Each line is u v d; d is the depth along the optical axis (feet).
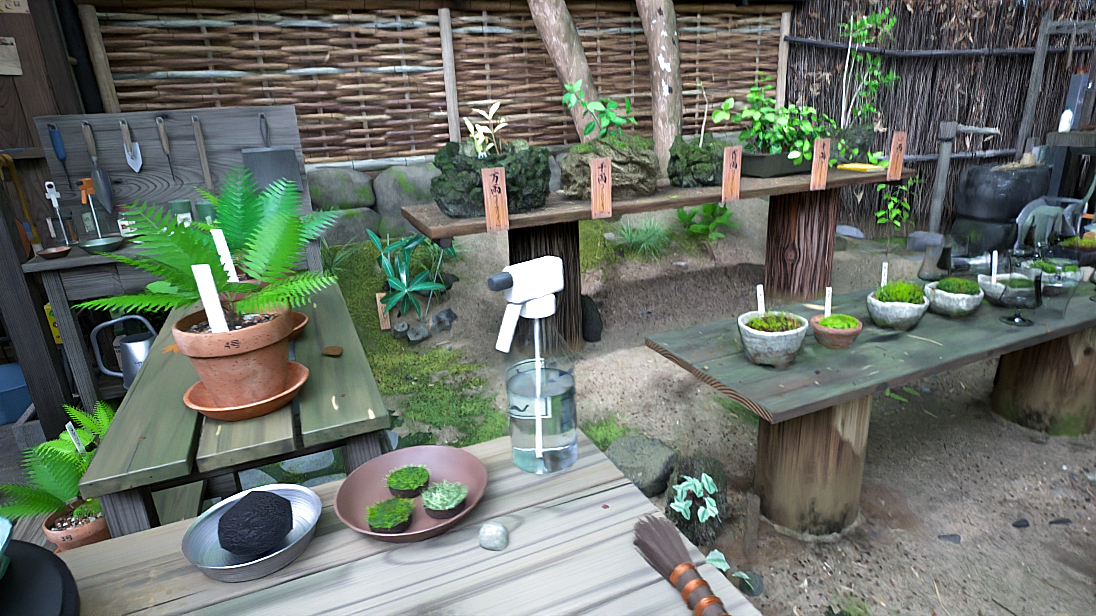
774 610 4.454
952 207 15.239
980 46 14.019
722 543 5.148
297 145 7.808
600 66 12.798
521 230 8.501
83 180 6.596
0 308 5.915
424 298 10.535
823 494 5.019
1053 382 6.293
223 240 2.674
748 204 14.133
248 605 1.529
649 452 5.864
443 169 7.729
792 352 4.436
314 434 2.103
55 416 6.339
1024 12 14.007
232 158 7.559
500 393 8.062
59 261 6.023
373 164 11.441
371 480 1.969
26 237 7.934
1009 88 14.438
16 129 8.678
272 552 1.702
